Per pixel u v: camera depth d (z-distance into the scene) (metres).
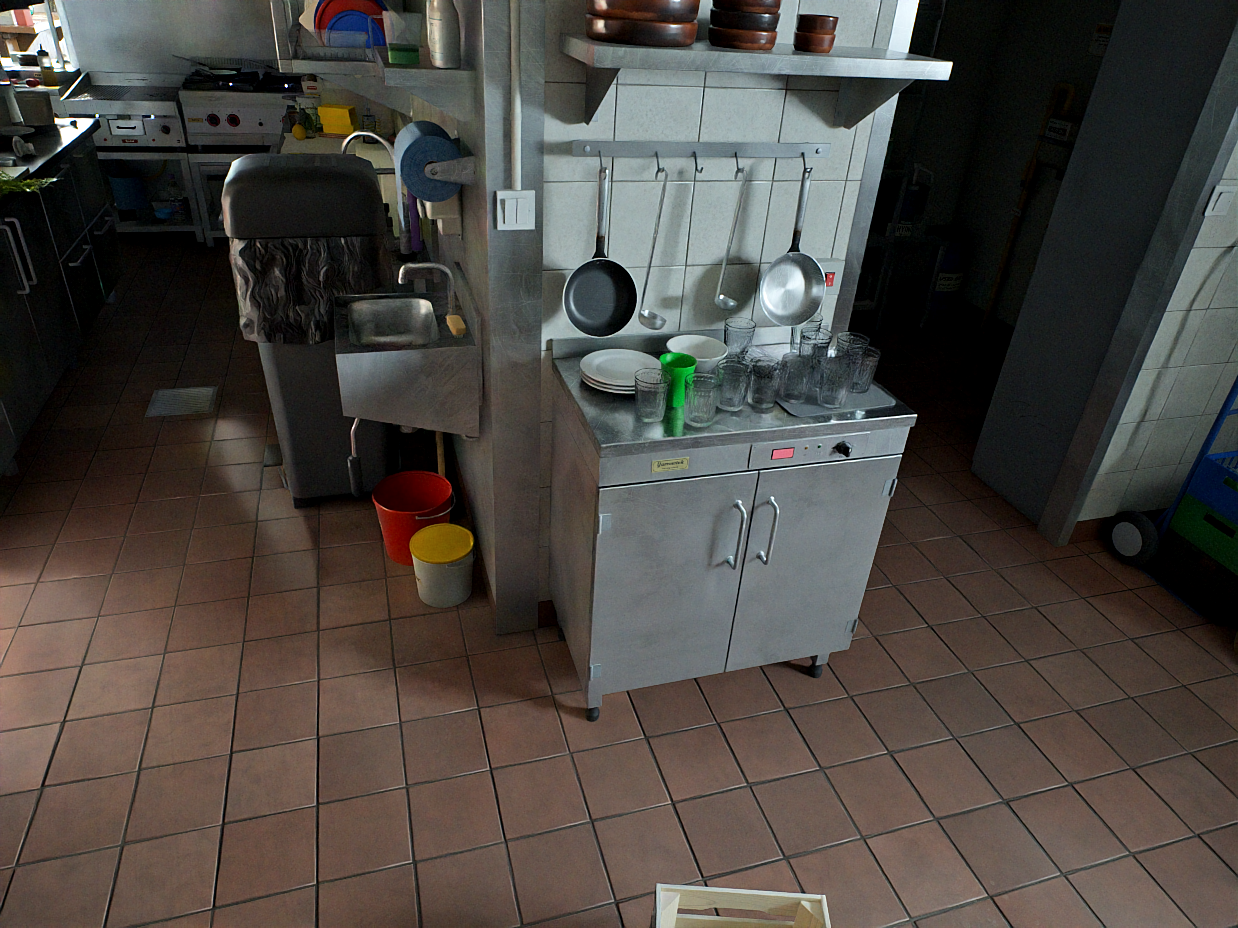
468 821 1.958
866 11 1.862
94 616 2.460
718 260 2.072
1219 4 2.344
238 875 1.808
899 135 4.774
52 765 2.015
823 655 2.379
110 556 2.696
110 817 1.908
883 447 1.960
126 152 4.948
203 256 5.251
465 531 2.610
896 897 1.864
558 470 2.148
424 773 2.063
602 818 1.989
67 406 3.516
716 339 2.172
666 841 1.946
